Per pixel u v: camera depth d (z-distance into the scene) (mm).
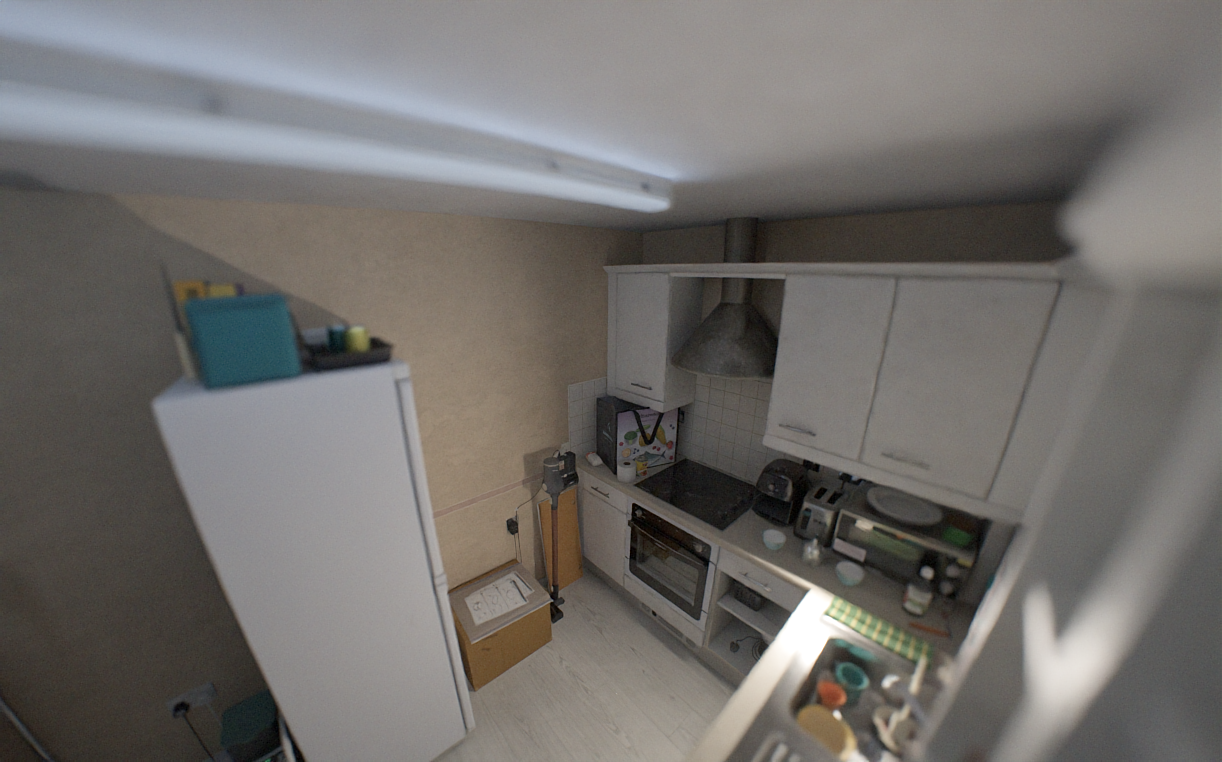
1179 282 280
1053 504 366
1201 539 147
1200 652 151
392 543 1179
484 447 1983
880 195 1145
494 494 2090
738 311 1758
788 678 1028
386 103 566
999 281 1007
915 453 1254
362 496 1086
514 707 1745
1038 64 417
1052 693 211
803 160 852
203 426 804
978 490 1131
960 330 1098
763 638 1785
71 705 1080
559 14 378
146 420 1092
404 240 1501
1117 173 185
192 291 968
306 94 518
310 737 1116
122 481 1079
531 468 2224
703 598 1835
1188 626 153
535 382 2107
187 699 1290
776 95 548
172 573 1208
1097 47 376
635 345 2213
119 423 1050
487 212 1598
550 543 2393
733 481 2139
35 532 967
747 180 1056
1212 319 270
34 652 1004
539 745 1582
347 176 954
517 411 2071
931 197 1127
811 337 1461
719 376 1672
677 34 411
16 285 859
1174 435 296
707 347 1756
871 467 1377
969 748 459
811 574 1428
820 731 996
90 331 970
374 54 435
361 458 1063
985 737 443
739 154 833
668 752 1551
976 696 445
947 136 655
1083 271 651
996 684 427
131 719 1194
